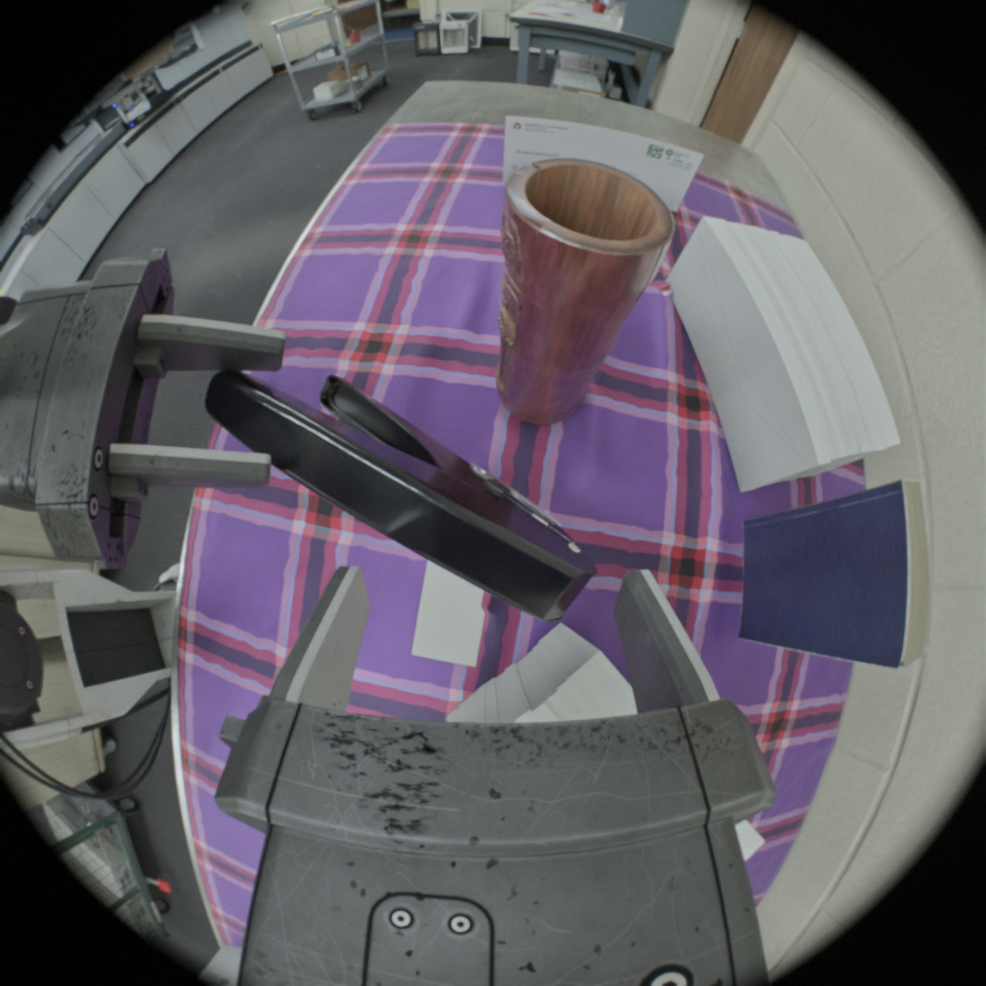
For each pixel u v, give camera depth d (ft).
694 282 0.977
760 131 1.399
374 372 1.068
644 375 1.078
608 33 2.356
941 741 0.392
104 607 0.860
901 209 0.591
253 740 0.165
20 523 1.749
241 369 0.425
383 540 0.978
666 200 1.204
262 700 0.247
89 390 0.229
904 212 0.581
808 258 0.812
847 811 0.629
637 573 0.389
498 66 5.977
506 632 0.936
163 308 0.360
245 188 4.758
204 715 0.860
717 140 1.481
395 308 1.113
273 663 0.907
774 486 1.020
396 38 7.164
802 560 0.717
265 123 5.468
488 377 1.067
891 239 0.720
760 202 1.333
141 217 4.881
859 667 0.906
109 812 2.101
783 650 0.921
